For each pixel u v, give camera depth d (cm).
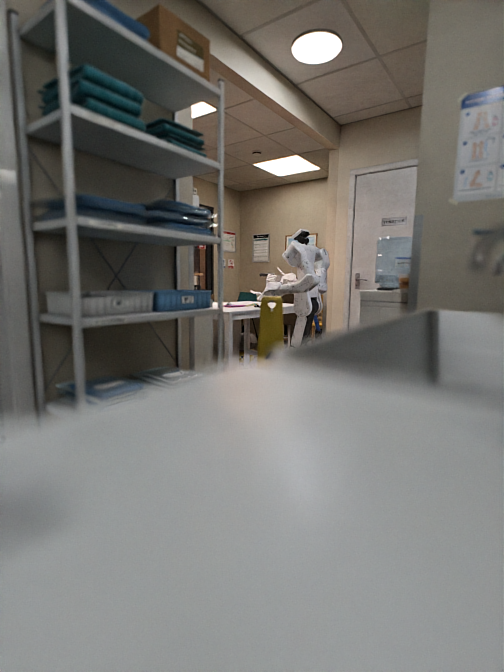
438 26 153.8
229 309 293.5
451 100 153.9
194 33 157.5
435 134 158.6
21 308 138.2
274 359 48.9
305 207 544.3
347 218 352.1
